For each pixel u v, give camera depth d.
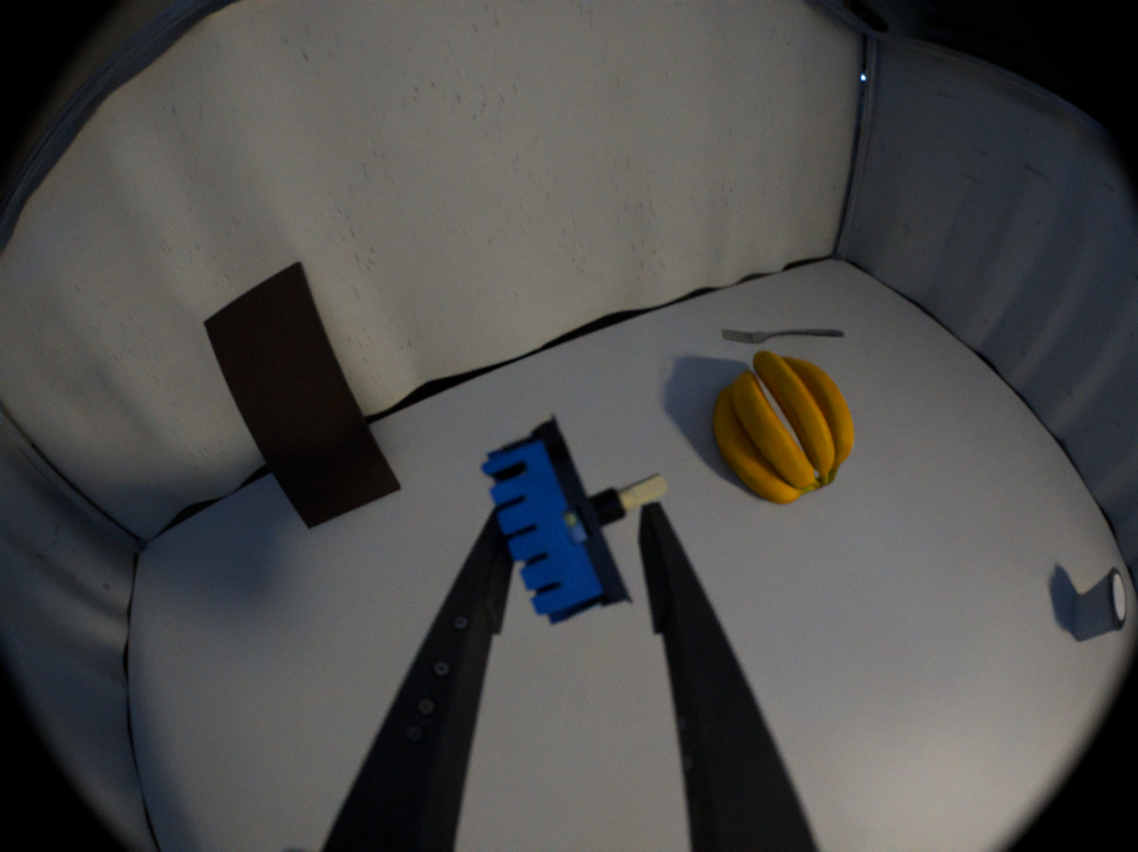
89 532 0.212
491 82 0.254
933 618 0.189
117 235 0.130
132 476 0.288
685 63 0.290
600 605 0.068
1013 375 0.325
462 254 0.379
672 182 0.416
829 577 0.254
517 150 0.321
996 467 0.259
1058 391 0.215
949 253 0.398
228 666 0.226
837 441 0.274
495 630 0.069
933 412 0.345
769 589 0.261
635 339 0.508
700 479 0.347
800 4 0.209
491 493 0.074
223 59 0.097
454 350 0.472
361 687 0.234
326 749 0.186
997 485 0.243
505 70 0.249
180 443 0.310
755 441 0.307
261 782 0.139
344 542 0.340
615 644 0.254
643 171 0.391
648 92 0.310
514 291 0.441
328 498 0.348
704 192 0.454
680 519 0.322
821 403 0.291
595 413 0.423
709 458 0.361
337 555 0.329
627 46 0.259
